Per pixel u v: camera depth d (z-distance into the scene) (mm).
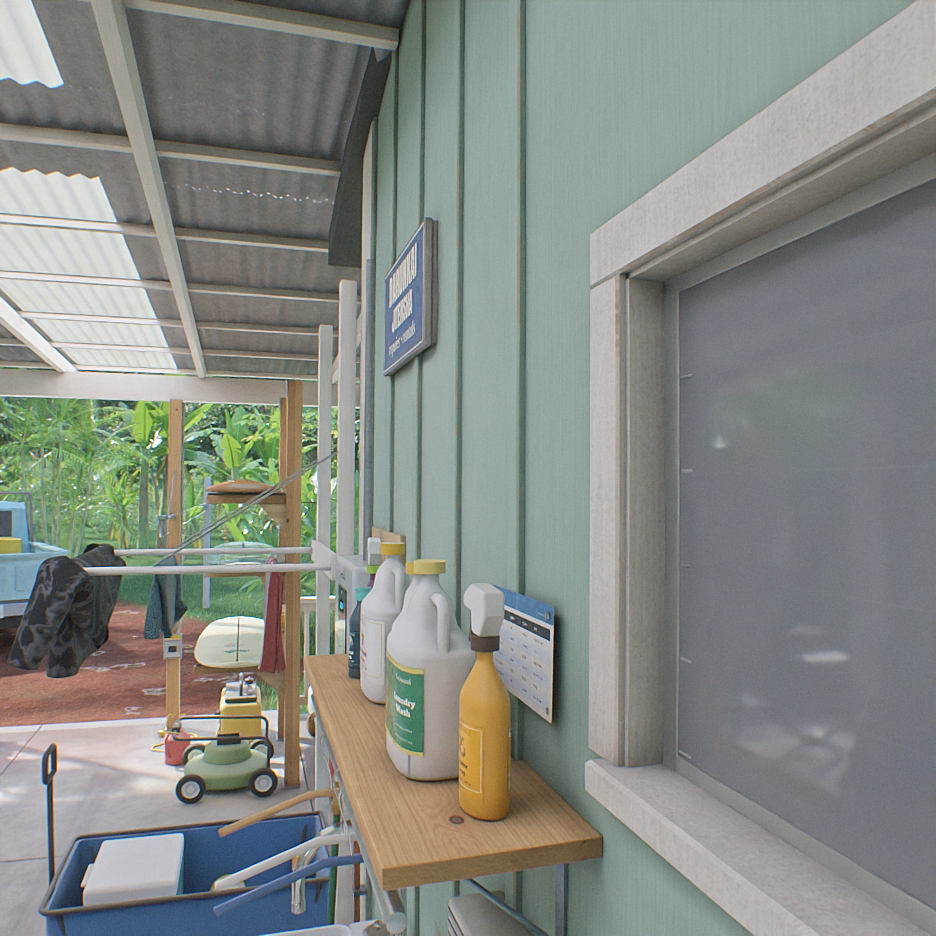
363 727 1127
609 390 750
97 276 3692
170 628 2391
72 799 4173
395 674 952
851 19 460
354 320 2346
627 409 737
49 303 4137
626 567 734
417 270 1525
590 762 745
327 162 2549
